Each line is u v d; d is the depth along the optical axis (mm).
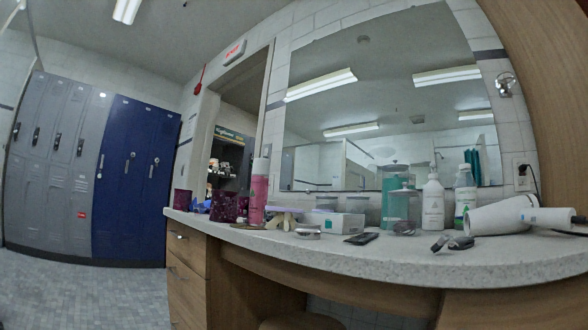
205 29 1754
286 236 403
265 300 682
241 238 407
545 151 309
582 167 119
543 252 105
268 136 1259
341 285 324
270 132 1254
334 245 326
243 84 2878
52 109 1096
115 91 2005
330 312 787
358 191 728
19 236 676
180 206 751
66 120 1255
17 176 742
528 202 246
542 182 336
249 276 642
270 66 1382
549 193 286
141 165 1978
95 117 1536
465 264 163
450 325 162
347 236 444
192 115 2236
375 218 745
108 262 1534
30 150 896
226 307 555
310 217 537
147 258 1908
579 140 125
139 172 1956
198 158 2057
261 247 366
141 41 1755
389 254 250
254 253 475
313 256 294
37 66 860
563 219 113
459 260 178
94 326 613
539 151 351
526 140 405
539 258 97
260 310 658
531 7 148
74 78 1494
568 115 158
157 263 1996
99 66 1764
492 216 296
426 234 447
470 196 458
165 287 1562
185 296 601
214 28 1754
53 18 770
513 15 265
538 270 93
